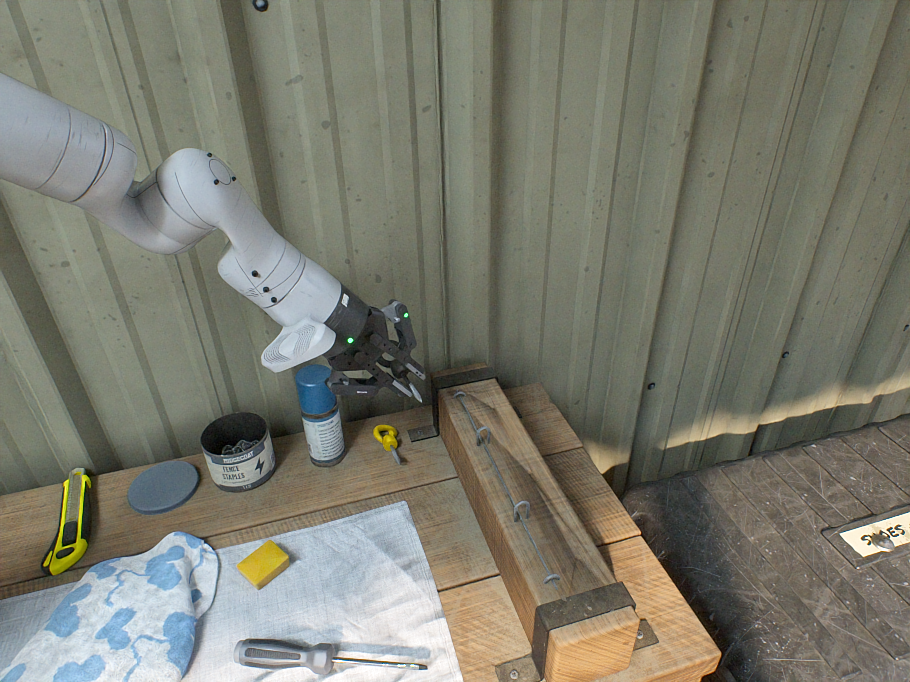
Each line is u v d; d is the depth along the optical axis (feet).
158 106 2.364
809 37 2.986
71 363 2.788
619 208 3.209
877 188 3.655
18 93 1.407
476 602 2.389
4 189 2.362
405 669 2.179
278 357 2.058
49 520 2.773
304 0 2.305
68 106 1.517
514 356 3.536
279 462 3.036
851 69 3.083
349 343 2.191
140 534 2.697
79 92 2.267
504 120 2.785
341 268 2.921
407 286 3.075
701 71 2.824
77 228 2.495
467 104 2.609
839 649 2.737
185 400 3.071
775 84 3.086
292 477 2.951
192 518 2.762
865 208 3.712
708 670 2.240
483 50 2.497
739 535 3.248
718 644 2.871
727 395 4.269
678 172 3.070
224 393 3.096
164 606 2.288
